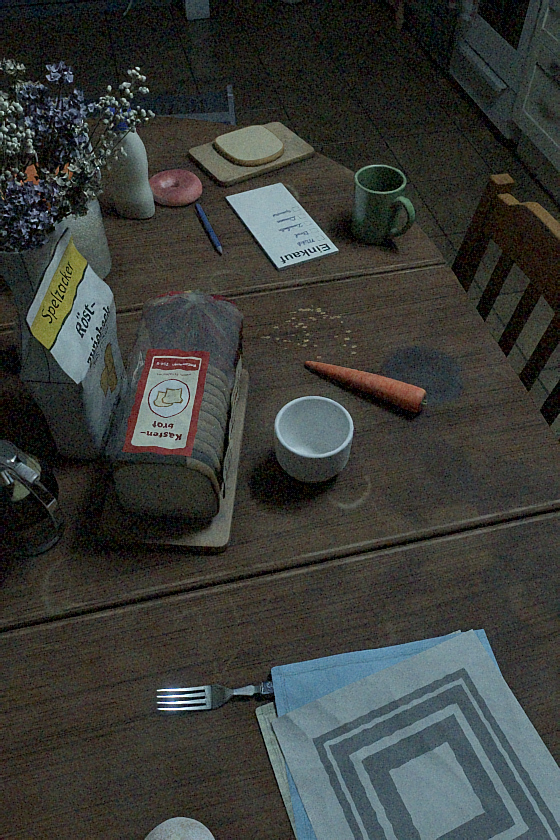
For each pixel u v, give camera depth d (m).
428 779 0.605
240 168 1.212
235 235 1.108
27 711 0.642
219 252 1.080
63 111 0.702
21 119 1.585
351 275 1.050
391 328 0.975
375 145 2.726
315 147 2.712
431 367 0.928
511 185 1.002
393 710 0.641
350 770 0.609
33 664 0.670
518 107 2.507
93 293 0.757
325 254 1.071
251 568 0.737
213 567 0.737
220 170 1.207
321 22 3.473
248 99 2.955
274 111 2.891
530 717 0.643
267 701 0.650
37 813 0.589
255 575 0.737
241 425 0.843
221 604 0.711
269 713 0.640
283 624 0.698
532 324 2.079
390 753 0.618
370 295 1.020
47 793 0.599
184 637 0.688
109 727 0.634
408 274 1.051
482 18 2.661
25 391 0.893
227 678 0.663
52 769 0.611
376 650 0.677
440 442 0.847
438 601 0.715
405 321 0.985
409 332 0.970
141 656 0.676
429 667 0.667
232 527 0.769
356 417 0.871
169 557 0.744
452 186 2.547
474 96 2.836
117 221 1.129
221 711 0.644
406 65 3.176
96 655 0.676
